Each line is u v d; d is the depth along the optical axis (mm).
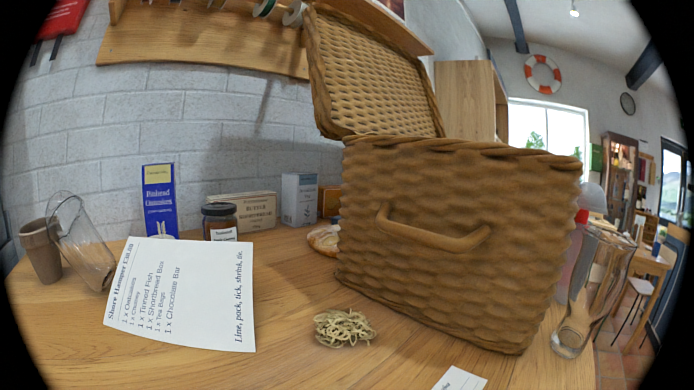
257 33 507
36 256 89
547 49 1818
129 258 219
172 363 141
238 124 564
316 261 427
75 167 248
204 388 128
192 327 190
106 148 312
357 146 307
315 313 275
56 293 112
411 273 266
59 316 86
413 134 559
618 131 1248
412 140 248
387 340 229
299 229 600
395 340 228
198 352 169
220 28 428
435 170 235
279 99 635
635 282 550
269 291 313
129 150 362
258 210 543
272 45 551
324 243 455
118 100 307
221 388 135
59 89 152
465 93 1175
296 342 219
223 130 538
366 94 454
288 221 619
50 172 183
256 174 633
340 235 344
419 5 1094
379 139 280
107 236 337
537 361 145
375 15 665
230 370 160
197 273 243
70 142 223
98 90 254
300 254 451
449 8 1469
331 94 389
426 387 156
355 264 337
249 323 216
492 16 1877
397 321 264
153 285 208
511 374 144
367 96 455
